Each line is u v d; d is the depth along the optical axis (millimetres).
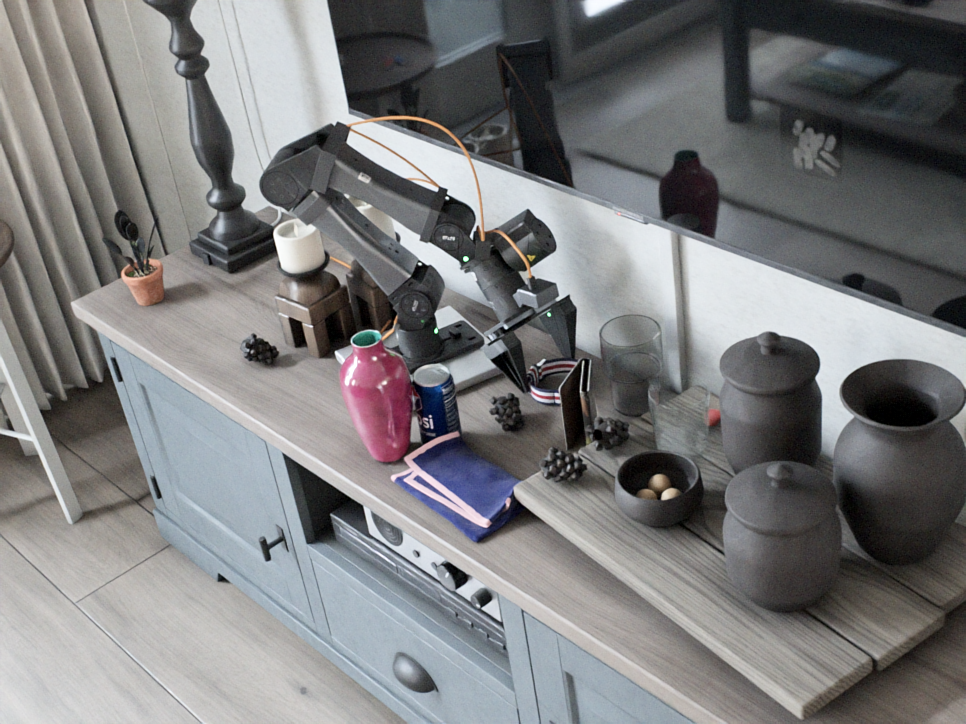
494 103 2041
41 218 3105
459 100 2101
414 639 2160
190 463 2553
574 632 1724
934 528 1603
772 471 1570
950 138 1486
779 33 1591
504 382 2170
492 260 2088
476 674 2050
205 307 2482
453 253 2075
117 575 2785
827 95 1581
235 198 2557
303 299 2253
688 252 1975
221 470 2450
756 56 1632
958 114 1465
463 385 2164
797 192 1683
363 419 1971
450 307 2341
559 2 1839
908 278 1617
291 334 2315
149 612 2683
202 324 2435
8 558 2874
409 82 2175
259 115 2712
